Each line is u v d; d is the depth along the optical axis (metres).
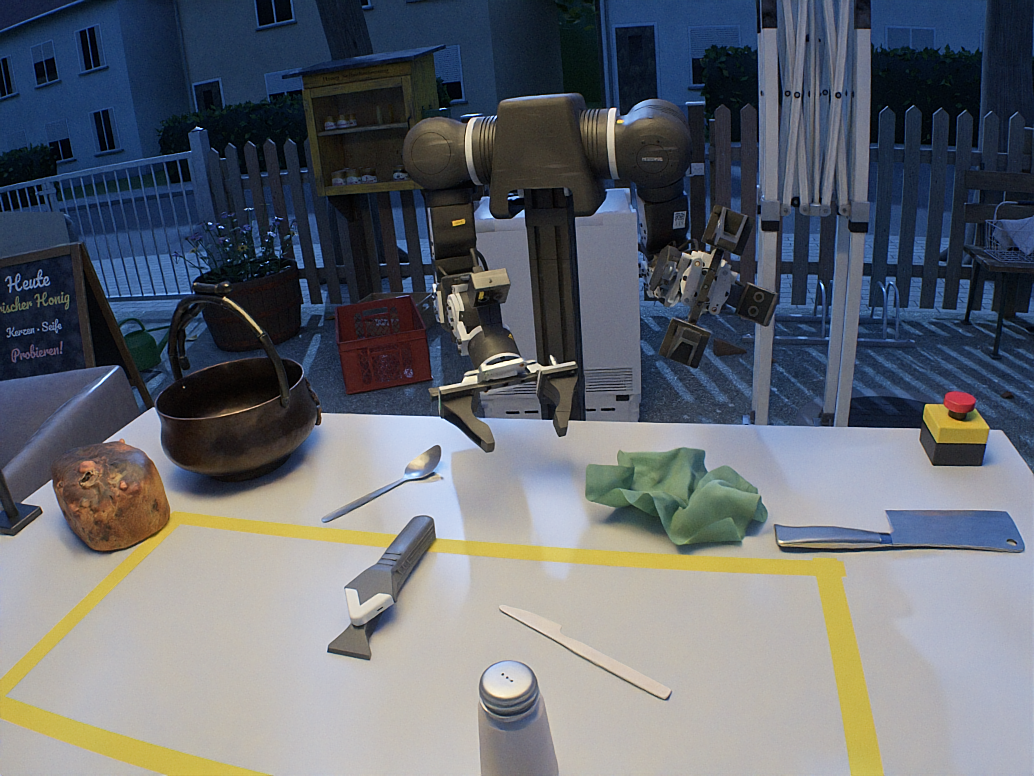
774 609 0.636
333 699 0.584
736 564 0.703
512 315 2.562
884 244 3.456
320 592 0.720
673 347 0.753
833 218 3.479
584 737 0.529
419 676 0.604
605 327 2.544
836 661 0.566
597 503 0.831
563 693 0.573
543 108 0.918
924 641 0.569
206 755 0.529
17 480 1.207
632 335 2.545
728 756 0.496
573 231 1.058
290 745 0.538
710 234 0.751
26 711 0.566
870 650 0.571
